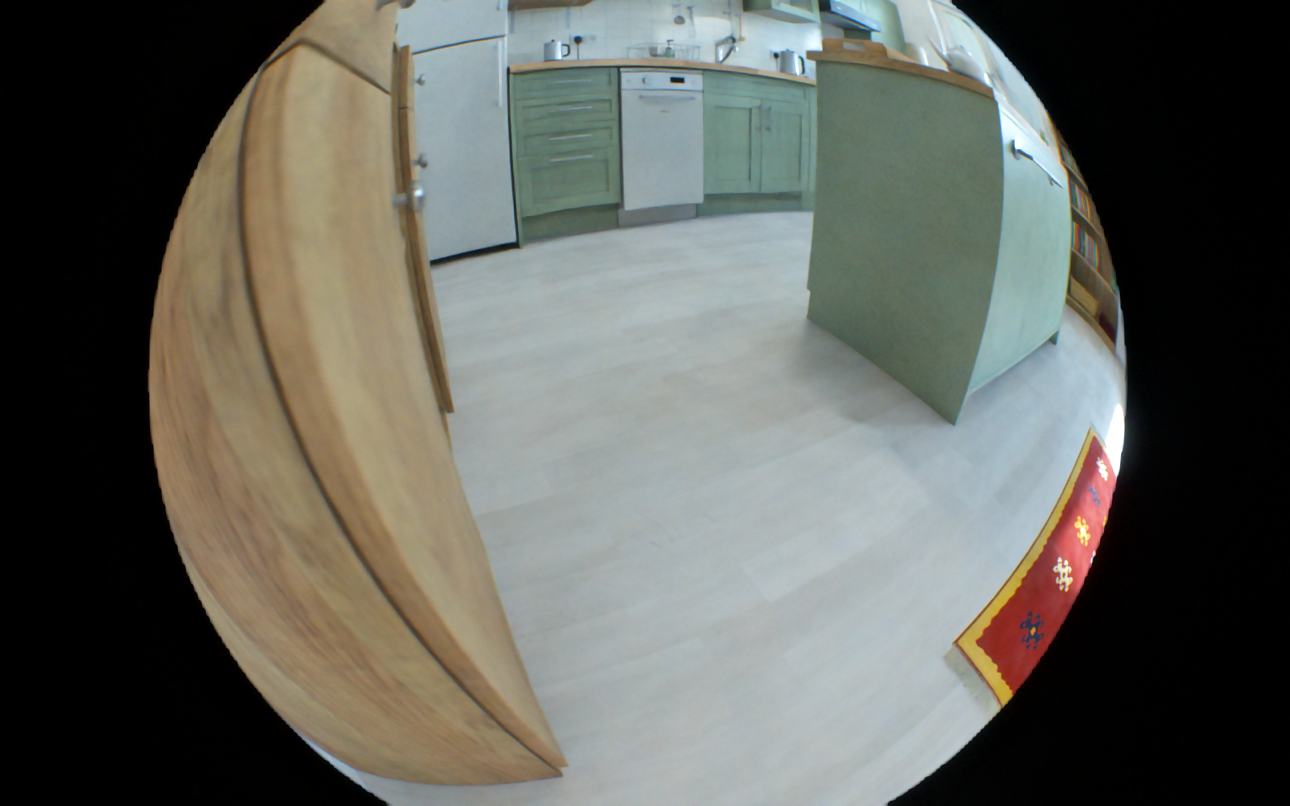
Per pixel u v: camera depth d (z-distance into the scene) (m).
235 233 0.086
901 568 0.723
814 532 0.824
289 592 0.149
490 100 1.792
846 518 0.844
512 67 1.726
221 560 0.123
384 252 0.313
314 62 0.089
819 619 0.665
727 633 0.664
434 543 0.257
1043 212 0.875
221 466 0.112
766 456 1.008
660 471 0.982
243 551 0.129
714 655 0.632
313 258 0.124
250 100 0.063
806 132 2.498
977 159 0.746
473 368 1.329
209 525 0.115
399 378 0.296
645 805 0.403
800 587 0.725
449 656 0.212
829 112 1.156
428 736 0.264
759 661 0.614
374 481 0.160
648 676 0.606
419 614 0.188
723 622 0.683
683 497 0.920
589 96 1.977
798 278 1.854
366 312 0.215
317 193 0.128
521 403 1.186
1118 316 1.308
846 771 0.398
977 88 0.609
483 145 1.895
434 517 0.292
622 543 0.829
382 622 0.180
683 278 1.839
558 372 1.301
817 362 1.319
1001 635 0.508
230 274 0.091
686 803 0.403
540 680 0.595
